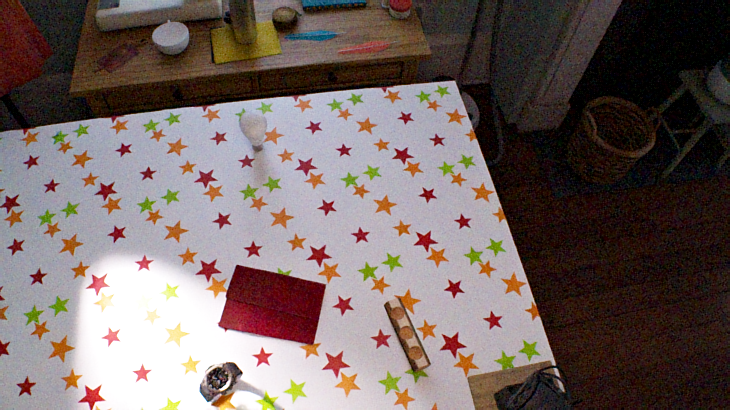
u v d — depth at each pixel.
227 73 1.427
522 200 2.142
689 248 2.061
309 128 1.204
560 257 2.012
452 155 1.184
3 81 1.458
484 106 2.404
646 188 2.210
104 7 1.460
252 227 1.062
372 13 1.587
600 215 2.123
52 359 0.897
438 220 1.093
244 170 1.134
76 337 0.922
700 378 1.777
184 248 1.029
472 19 2.165
